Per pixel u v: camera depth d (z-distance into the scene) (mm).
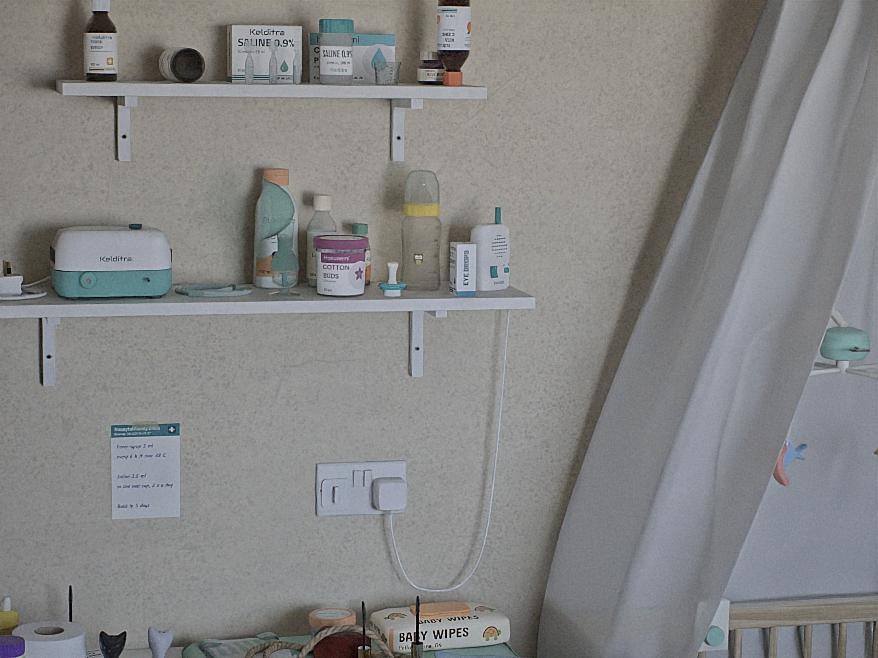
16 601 3102
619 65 3214
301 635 3221
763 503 3352
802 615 3377
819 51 2966
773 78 2996
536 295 3235
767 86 2999
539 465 3278
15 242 3024
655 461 3272
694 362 3035
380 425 3203
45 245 3035
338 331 3164
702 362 2920
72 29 2999
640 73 3224
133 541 3133
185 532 3151
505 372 3241
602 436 3210
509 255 3099
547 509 3293
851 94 3203
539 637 3254
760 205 2994
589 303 3259
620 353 3285
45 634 2917
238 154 3086
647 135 3242
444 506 3249
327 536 3208
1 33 2975
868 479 3383
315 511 3197
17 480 3075
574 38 3189
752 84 3095
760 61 3088
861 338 3019
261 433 3158
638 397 3181
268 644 3017
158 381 3106
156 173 3060
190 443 3133
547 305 3242
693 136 3262
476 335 3221
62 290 2888
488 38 3155
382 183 3148
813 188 3183
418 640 2966
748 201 3195
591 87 3208
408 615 3107
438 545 3256
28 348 3051
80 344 3069
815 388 3297
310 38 3040
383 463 3205
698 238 3289
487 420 3246
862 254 3364
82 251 2878
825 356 3036
